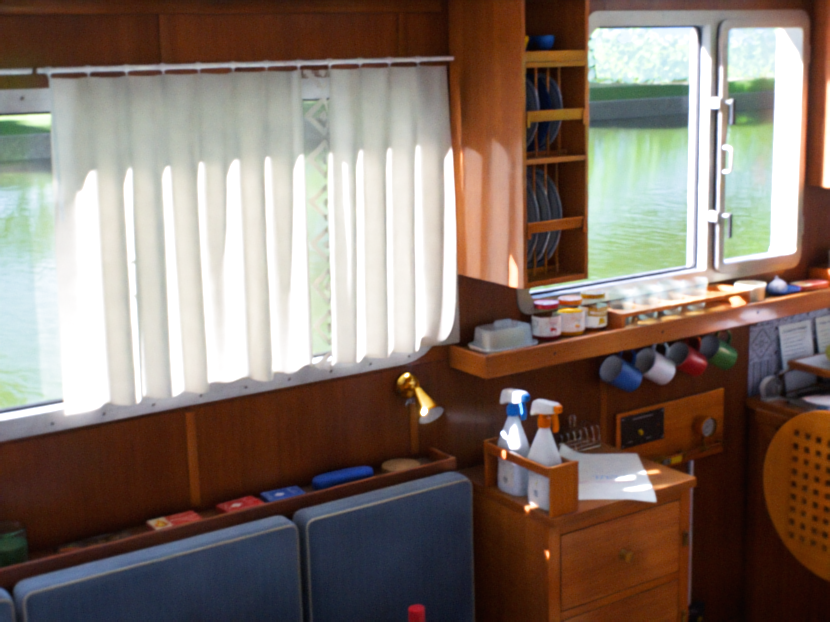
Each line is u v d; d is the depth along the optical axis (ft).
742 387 12.395
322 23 9.125
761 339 12.442
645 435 11.649
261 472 9.423
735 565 12.763
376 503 9.190
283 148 8.928
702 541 12.415
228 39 8.728
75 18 8.104
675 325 10.968
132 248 8.482
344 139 9.199
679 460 11.754
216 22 8.658
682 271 11.759
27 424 8.327
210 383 9.047
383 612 9.354
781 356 12.658
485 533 10.148
